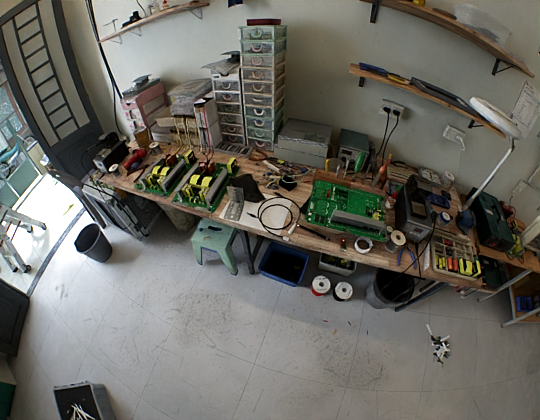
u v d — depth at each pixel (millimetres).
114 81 1169
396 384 870
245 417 802
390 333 1105
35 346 739
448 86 624
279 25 611
